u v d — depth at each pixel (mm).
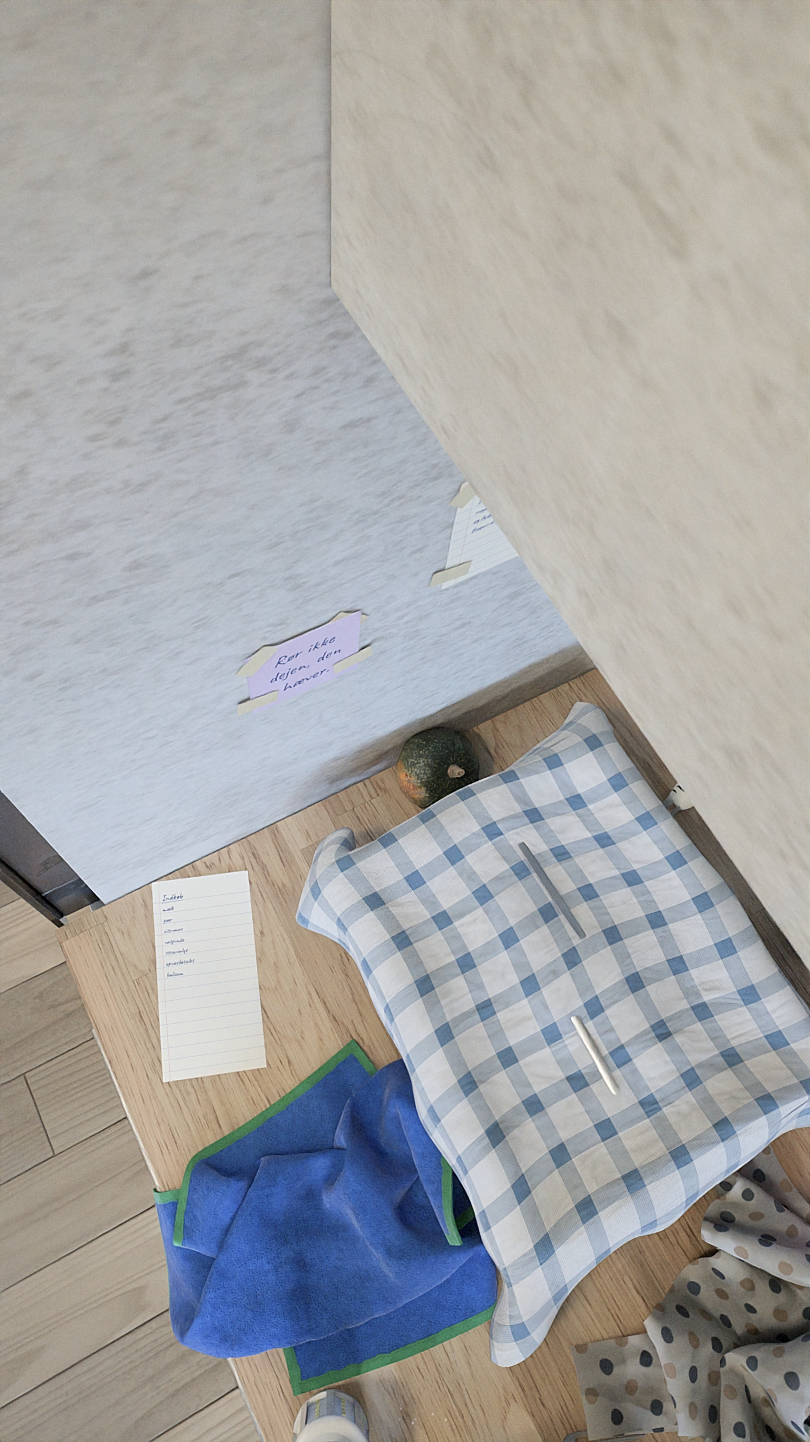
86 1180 1531
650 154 182
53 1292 1468
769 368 179
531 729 892
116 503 398
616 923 723
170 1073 758
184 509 423
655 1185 643
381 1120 740
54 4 235
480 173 235
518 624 731
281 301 350
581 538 267
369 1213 684
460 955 710
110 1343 1447
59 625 450
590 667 915
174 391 361
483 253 249
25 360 318
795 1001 699
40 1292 1467
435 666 721
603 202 200
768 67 152
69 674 489
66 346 321
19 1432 1396
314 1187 722
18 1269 1478
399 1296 686
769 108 155
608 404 229
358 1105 745
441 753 810
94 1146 1552
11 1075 1589
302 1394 677
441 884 728
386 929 706
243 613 521
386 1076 747
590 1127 664
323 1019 780
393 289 306
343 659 628
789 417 180
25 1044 1609
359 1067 764
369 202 295
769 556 201
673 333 198
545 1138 662
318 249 338
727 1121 662
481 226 245
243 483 427
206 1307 681
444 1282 705
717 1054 688
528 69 203
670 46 167
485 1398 681
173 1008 777
